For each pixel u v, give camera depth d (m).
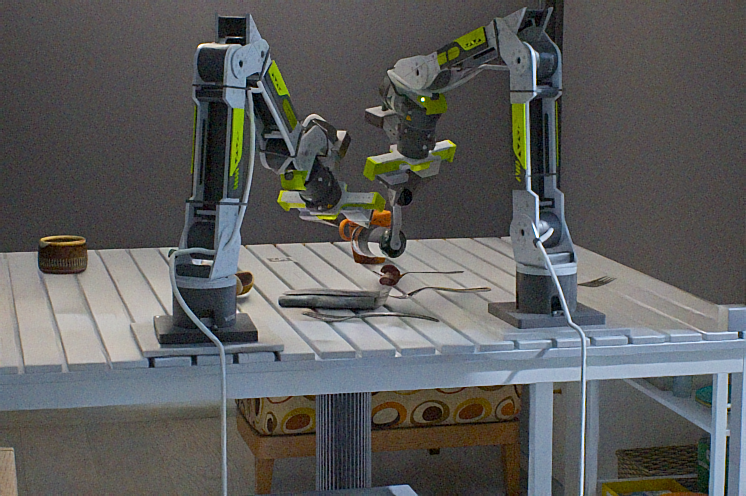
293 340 2.526
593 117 3.346
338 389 2.474
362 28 3.443
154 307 2.782
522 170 2.606
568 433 4.273
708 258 2.845
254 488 4.341
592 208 3.368
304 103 3.438
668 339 2.578
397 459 4.864
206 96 2.490
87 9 3.313
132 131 3.367
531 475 3.637
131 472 4.726
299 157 2.671
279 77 2.597
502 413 4.421
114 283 3.028
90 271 3.130
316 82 3.437
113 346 2.480
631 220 3.171
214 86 2.481
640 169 3.120
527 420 4.617
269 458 4.293
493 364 2.524
